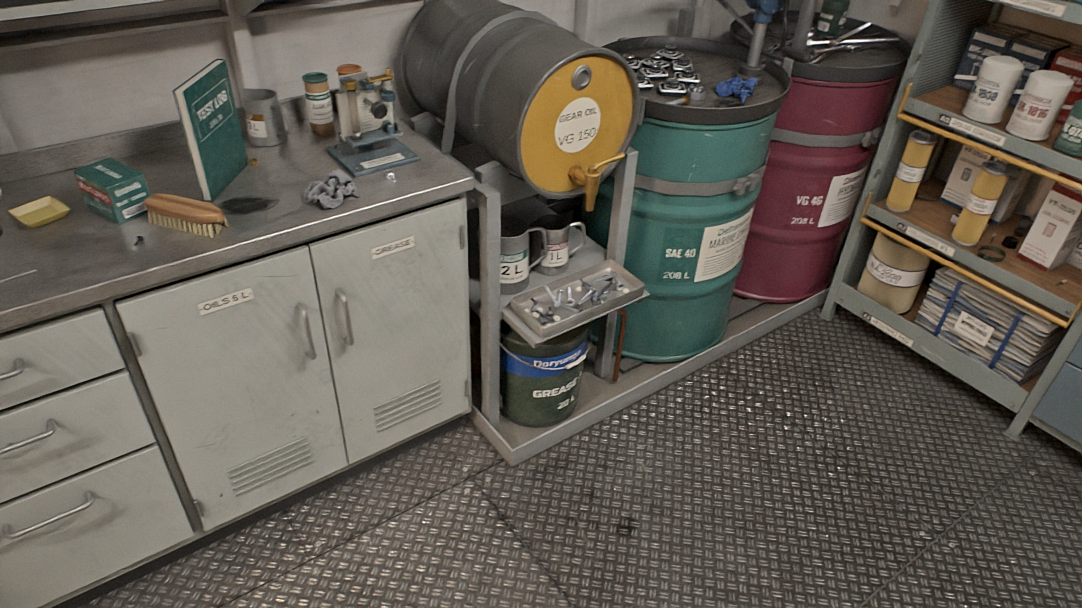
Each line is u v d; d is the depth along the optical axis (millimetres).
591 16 2384
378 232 1678
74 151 1672
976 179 2270
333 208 1594
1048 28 2292
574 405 2367
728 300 2576
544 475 2184
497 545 1990
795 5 2887
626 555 1982
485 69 1771
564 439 2292
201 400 1631
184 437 1655
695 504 2125
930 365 2654
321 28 1962
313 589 1866
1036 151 2051
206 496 1782
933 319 2548
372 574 1906
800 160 2514
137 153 1753
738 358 2639
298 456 1894
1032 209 2505
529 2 2301
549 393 2228
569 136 1806
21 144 1695
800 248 2731
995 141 2128
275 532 1992
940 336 2549
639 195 2215
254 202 1604
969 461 2299
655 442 2306
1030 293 2192
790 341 2727
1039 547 2059
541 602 1864
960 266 2485
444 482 2148
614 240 2186
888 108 2802
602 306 2018
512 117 1704
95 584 1745
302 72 1993
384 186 1686
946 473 2257
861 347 2717
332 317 1726
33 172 1645
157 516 1726
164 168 1709
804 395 2502
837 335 2767
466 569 1929
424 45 1965
